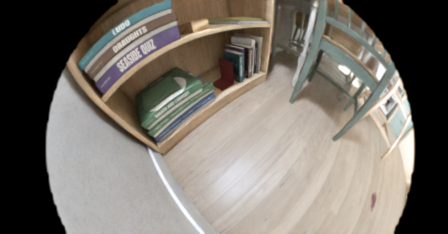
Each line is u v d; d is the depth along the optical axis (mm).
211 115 573
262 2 191
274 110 573
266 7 213
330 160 437
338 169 412
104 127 181
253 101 607
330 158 441
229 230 371
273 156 476
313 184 407
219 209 408
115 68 129
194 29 211
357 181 359
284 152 478
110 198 106
